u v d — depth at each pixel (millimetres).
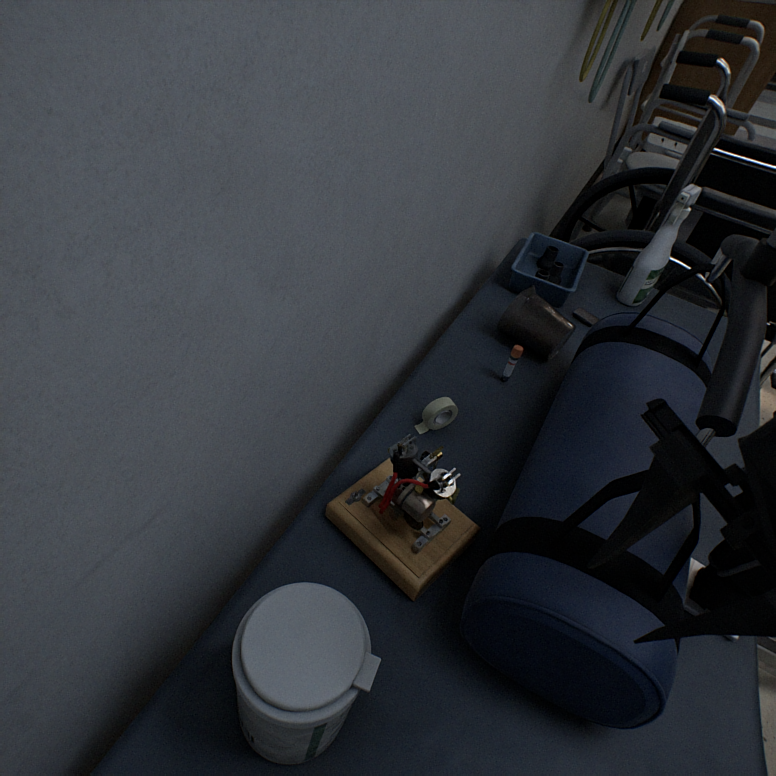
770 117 5110
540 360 1075
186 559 609
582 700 586
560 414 783
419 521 640
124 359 376
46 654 451
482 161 948
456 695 621
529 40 872
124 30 269
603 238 1494
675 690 666
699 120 3290
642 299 1264
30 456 339
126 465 432
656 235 1188
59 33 245
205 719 564
